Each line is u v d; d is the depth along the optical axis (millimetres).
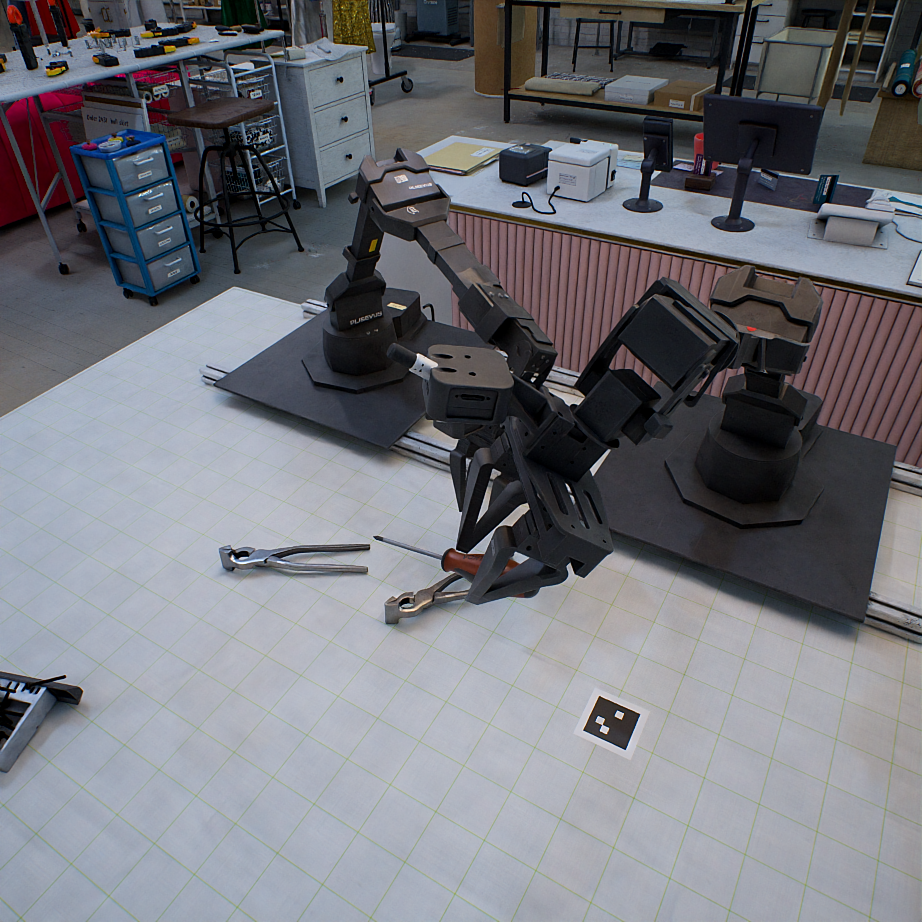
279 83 3960
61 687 776
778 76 4600
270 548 989
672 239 1925
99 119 3424
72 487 1102
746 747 746
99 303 3395
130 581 948
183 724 783
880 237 1902
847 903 627
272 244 3890
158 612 906
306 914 634
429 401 398
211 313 1540
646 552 965
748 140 1923
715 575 930
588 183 2115
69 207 4466
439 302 2614
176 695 812
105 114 3387
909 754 733
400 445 1129
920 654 827
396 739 764
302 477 1106
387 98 6483
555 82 5446
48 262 3798
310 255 3759
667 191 2219
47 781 735
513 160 2249
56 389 1322
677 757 740
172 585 941
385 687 814
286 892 649
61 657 856
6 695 767
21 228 4209
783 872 650
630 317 411
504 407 401
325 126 4101
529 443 428
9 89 2834
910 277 1696
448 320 2640
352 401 1199
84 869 667
